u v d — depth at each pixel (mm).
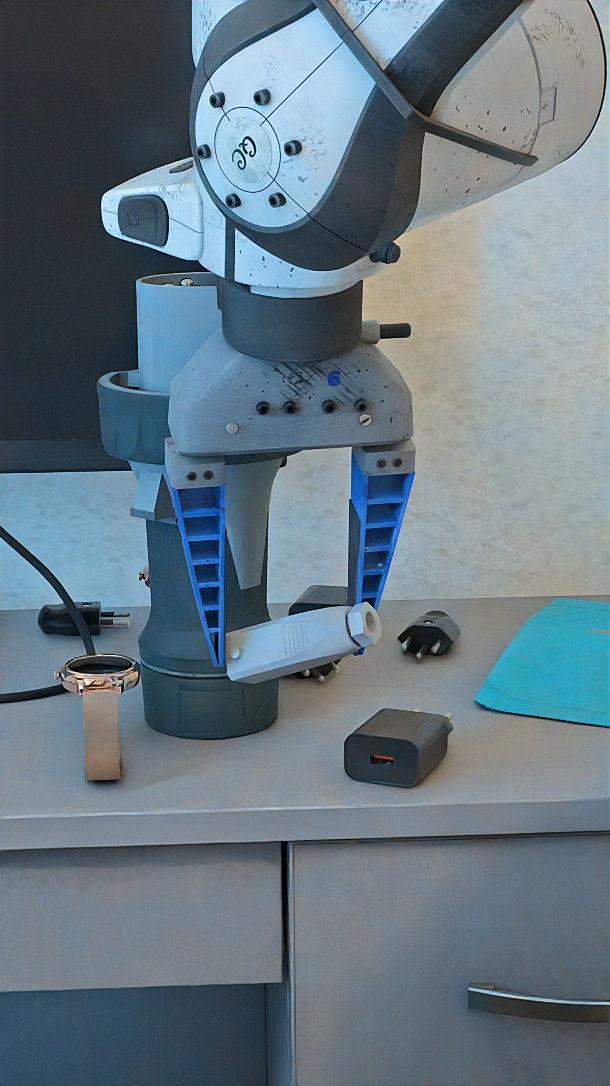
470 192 760
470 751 1094
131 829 1012
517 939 1054
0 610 1376
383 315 1366
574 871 1047
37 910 1046
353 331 899
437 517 1401
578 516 1408
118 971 1057
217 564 962
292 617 978
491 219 1355
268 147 707
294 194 711
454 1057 1068
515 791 1035
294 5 694
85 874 1043
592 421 1392
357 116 692
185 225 878
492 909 1049
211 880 1048
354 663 1251
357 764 1049
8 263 1195
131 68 1172
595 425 1393
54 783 1052
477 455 1393
